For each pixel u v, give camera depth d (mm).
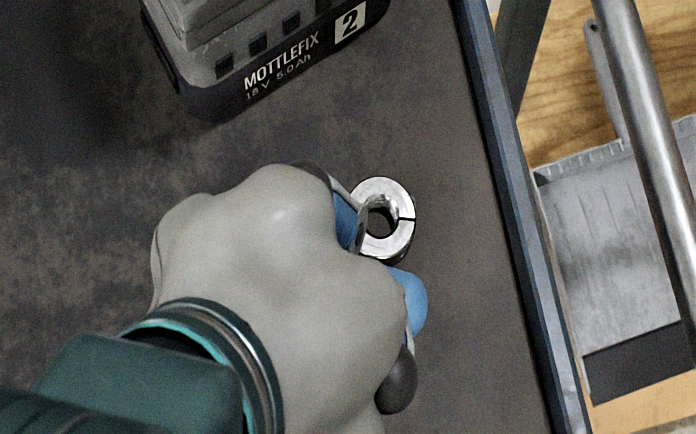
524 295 556
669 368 1169
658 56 1299
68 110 585
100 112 585
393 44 604
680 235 554
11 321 546
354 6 576
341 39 592
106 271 556
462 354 546
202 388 303
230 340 333
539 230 548
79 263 557
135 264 557
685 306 547
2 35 600
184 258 368
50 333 544
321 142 583
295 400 353
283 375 351
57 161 575
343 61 600
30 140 579
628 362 1167
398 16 610
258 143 582
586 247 1211
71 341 322
